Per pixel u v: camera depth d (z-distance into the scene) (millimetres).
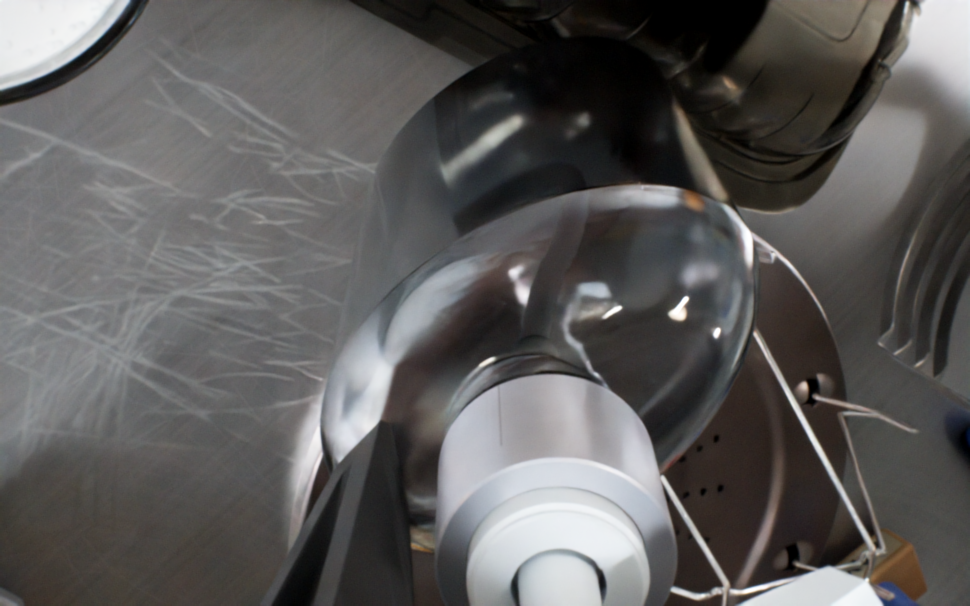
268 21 379
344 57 393
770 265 479
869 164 497
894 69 489
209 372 403
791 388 501
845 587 108
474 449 146
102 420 392
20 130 358
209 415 407
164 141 376
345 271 413
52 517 394
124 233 379
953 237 525
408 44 401
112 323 385
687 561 508
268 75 384
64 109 361
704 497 502
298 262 405
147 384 395
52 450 388
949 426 559
